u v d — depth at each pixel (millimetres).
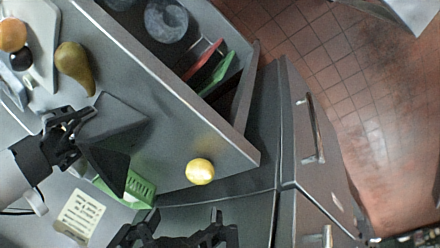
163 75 294
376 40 783
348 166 1561
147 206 602
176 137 380
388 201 1855
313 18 836
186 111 319
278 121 564
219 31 798
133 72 285
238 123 465
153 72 281
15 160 151
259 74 963
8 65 380
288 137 481
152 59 290
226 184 543
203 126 335
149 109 340
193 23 795
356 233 1185
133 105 344
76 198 587
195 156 413
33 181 173
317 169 512
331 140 877
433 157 1153
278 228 319
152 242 147
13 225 351
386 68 864
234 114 489
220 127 344
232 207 454
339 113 1200
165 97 307
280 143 508
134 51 268
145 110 345
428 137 1044
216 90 1348
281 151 481
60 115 211
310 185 423
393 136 1173
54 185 540
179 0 726
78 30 243
